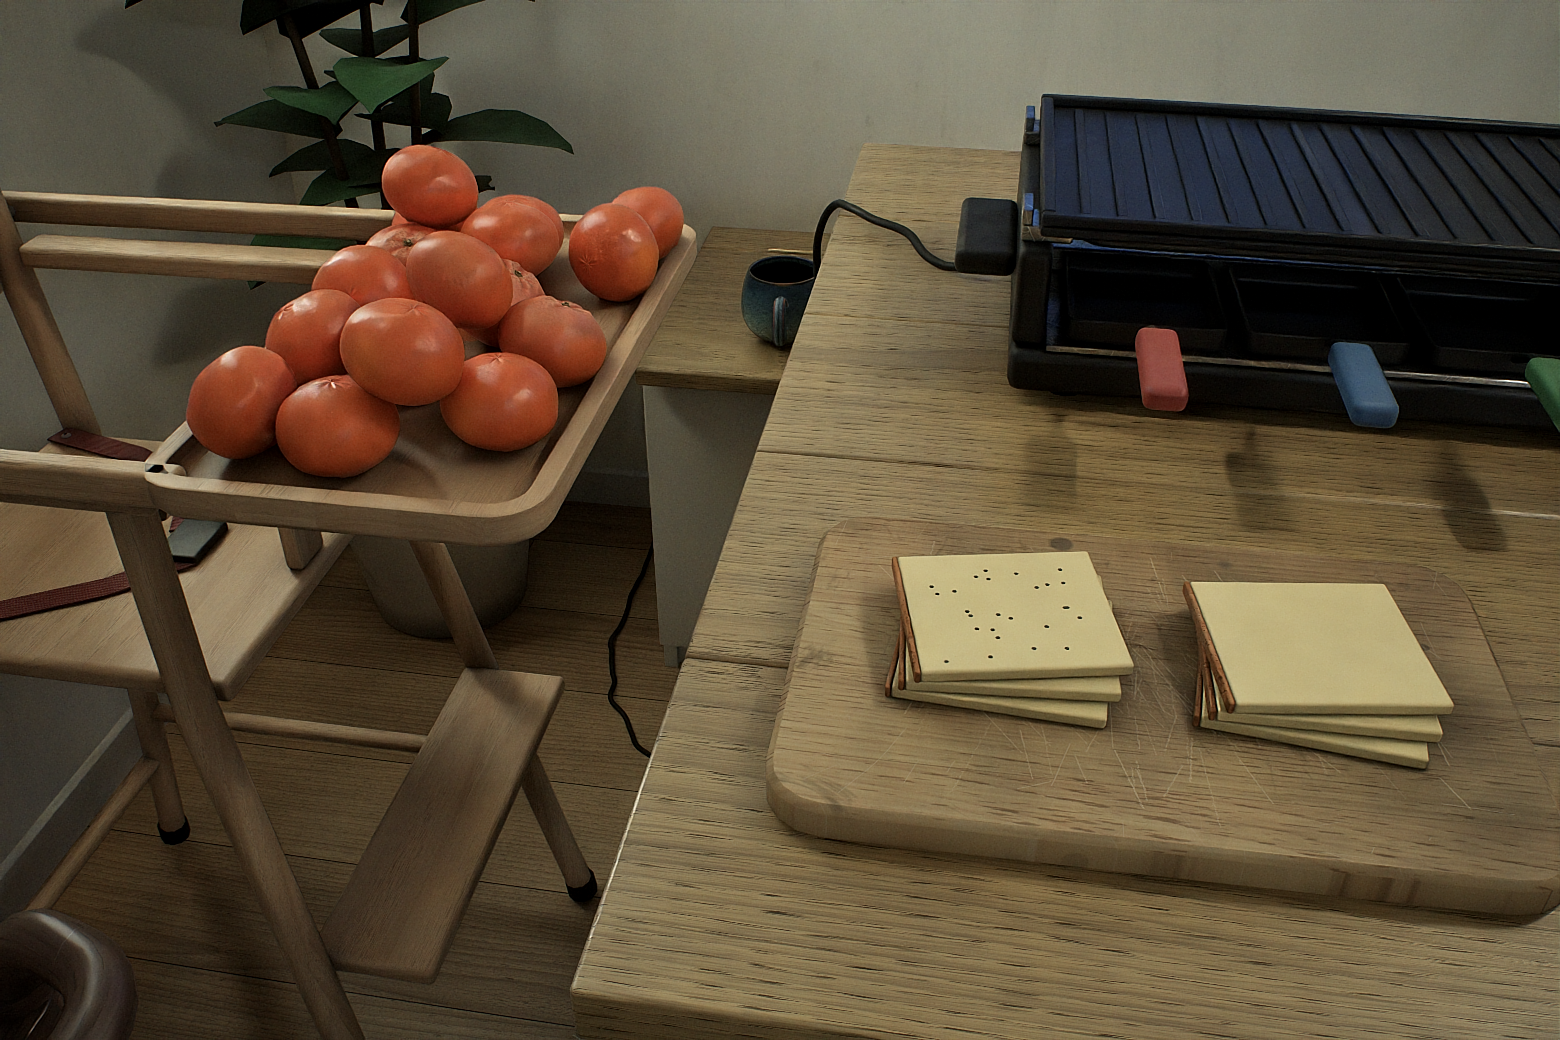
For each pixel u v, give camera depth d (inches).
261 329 71.40
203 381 27.19
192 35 62.57
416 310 26.75
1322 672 20.79
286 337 29.73
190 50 62.53
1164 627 22.88
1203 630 21.69
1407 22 59.70
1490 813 19.24
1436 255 27.34
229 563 37.51
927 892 19.00
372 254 31.95
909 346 33.34
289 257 39.20
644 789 20.69
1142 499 27.53
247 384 27.14
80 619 35.37
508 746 44.52
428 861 40.34
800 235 69.44
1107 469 28.50
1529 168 31.79
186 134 62.92
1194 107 34.96
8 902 54.56
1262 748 20.40
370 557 67.41
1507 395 28.70
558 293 35.66
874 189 42.61
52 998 18.31
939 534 25.22
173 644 31.22
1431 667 20.89
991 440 29.51
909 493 27.72
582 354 29.94
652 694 67.01
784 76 65.71
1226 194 29.82
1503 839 18.81
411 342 26.27
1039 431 29.84
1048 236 28.49
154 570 30.11
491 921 55.21
